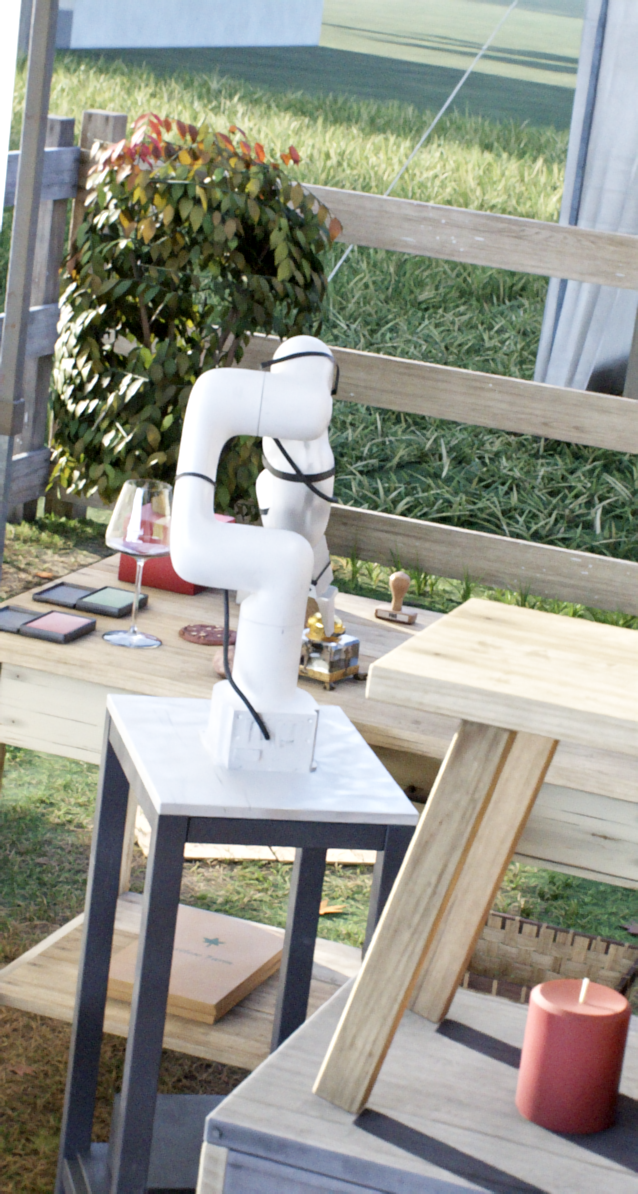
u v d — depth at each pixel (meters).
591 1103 1.615
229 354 7.053
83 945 3.650
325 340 11.509
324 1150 1.560
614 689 1.550
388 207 7.437
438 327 12.581
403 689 1.534
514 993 3.923
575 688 1.542
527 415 7.414
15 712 3.913
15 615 3.995
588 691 1.539
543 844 3.674
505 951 4.192
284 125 21.011
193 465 3.354
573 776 3.605
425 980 1.750
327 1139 1.572
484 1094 1.659
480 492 8.820
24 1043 4.386
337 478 8.947
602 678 1.570
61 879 5.119
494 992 3.932
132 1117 3.287
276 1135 1.570
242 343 7.655
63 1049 4.381
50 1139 4.063
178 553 3.340
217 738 3.357
